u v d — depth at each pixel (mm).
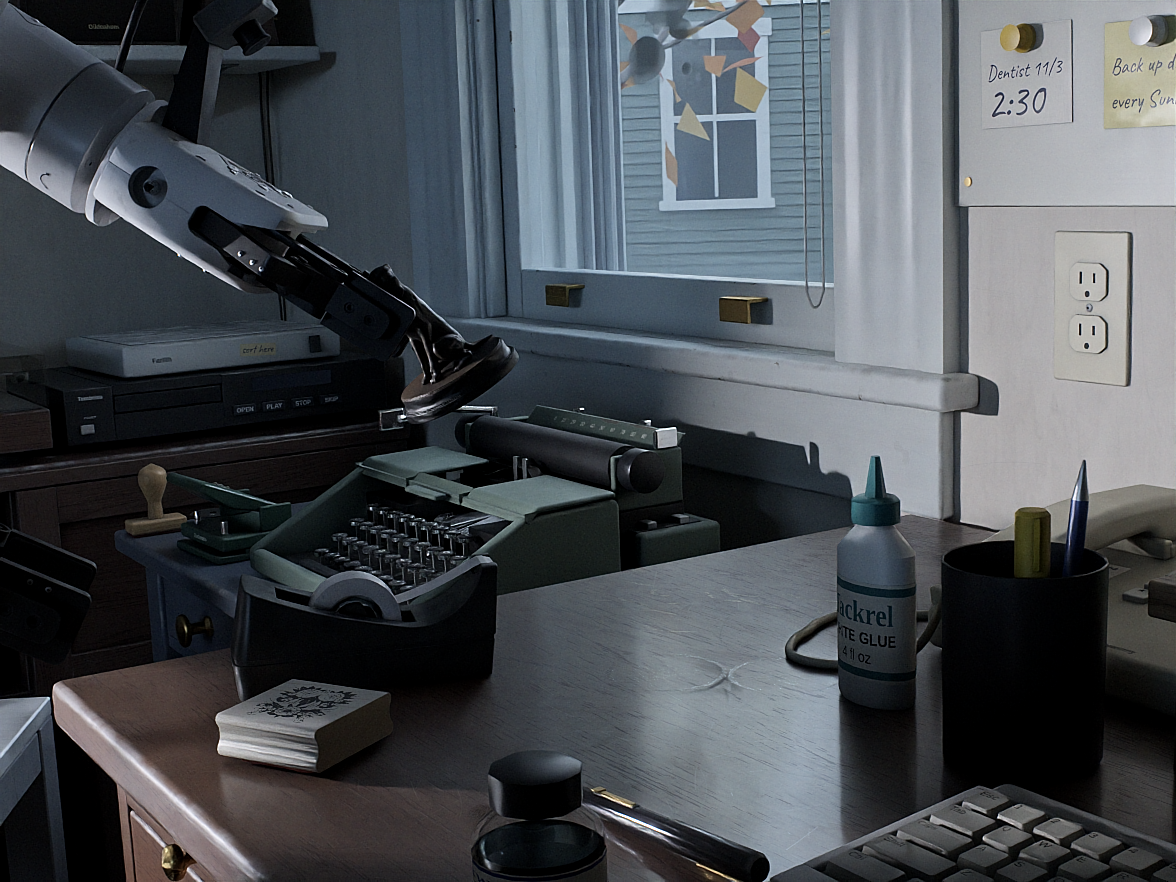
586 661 983
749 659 975
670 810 750
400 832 736
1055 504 1003
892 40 1328
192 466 1972
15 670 1977
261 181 859
